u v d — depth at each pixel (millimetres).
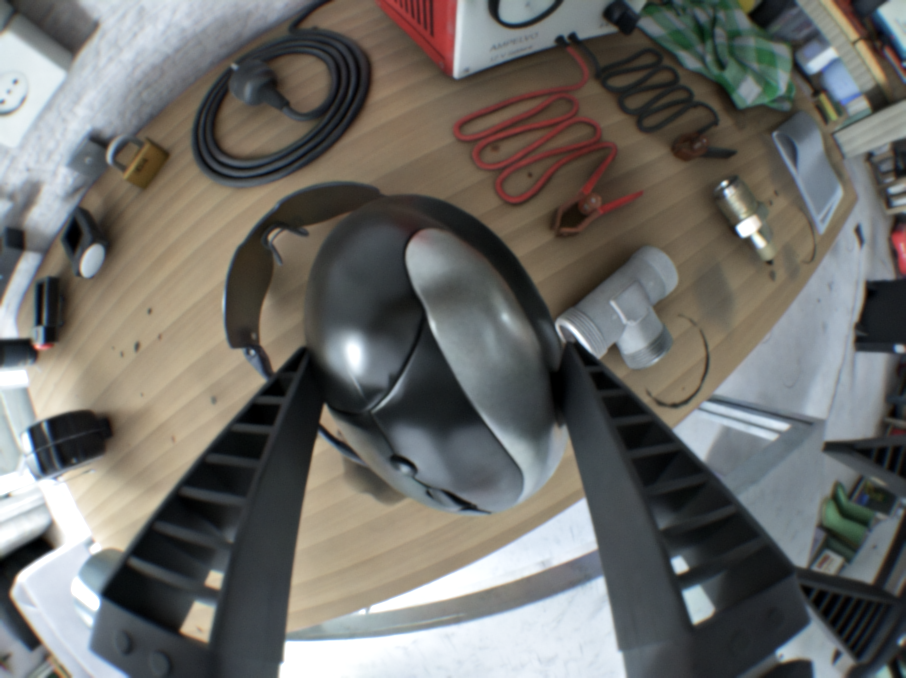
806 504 309
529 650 296
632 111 225
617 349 231
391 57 223
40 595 351
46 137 123
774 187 236
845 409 1145
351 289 73
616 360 231
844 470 1156
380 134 224
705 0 221
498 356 70
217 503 51
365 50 223
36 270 214
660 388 232
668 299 232
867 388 1157
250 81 187
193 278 220
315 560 225
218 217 221
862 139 198
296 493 71
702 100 232
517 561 828
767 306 236
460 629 293
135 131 216
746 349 235
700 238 232
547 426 83
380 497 226
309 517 225
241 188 221
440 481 79
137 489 219
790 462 305
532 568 1085
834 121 456
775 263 236
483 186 227
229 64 218
